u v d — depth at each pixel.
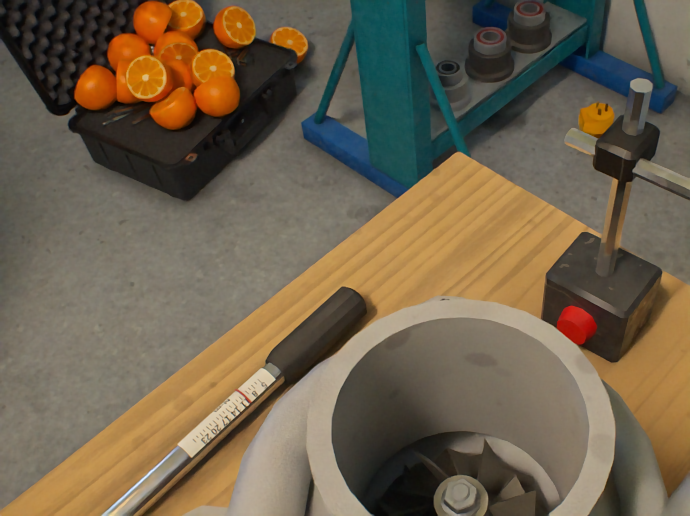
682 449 0.512
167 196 1.889
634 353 0.557
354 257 0.618
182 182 1.821
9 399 1.560
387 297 0.593
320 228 1.812
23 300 1.710
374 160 1.840
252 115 1.952
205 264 1.757
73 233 1.825
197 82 1.866
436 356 0.270
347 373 0.244
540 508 0.295
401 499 0.303
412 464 0.322
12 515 0.498
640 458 0.276
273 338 0.574
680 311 0.578
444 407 0.295
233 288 1.714
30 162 1.975
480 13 2.236
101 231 1.826
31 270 1.761
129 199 1.887
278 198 1.874
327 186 1.894
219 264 1.756
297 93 2.109
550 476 0.297
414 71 1.560
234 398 0.521
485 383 0.281
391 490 0.308
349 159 1.905
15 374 1.596
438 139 1.762
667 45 2.011
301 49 2.140
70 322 1.671
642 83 0.421
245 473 0.275
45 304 1.702
